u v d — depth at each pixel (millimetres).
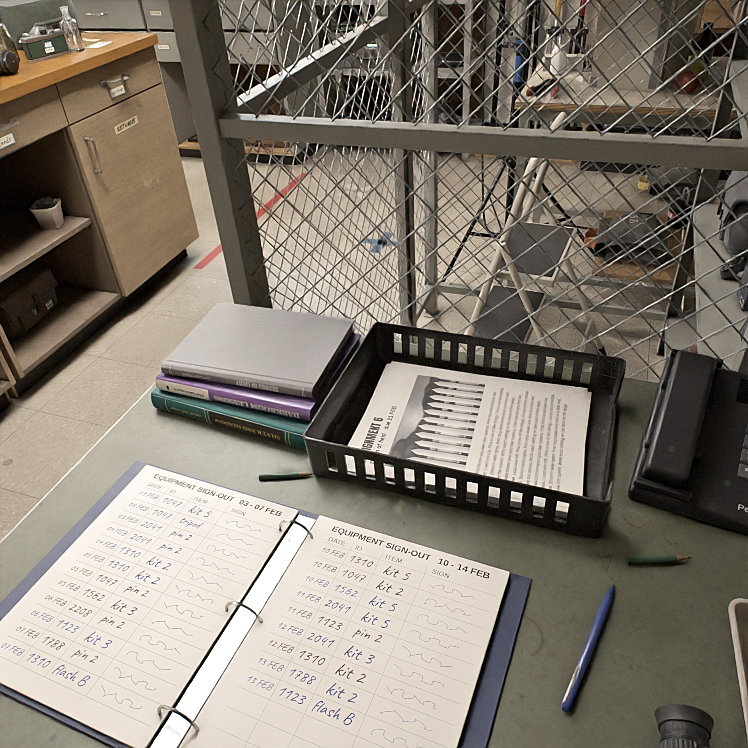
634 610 641
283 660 611
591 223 2979
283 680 596
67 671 618
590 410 867
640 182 3166
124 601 675
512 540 715
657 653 606
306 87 3692
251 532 736
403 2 1612
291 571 688
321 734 557
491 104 3812
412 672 595
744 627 618
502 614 643
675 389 761
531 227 1951
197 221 3245
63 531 762
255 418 854
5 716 595
